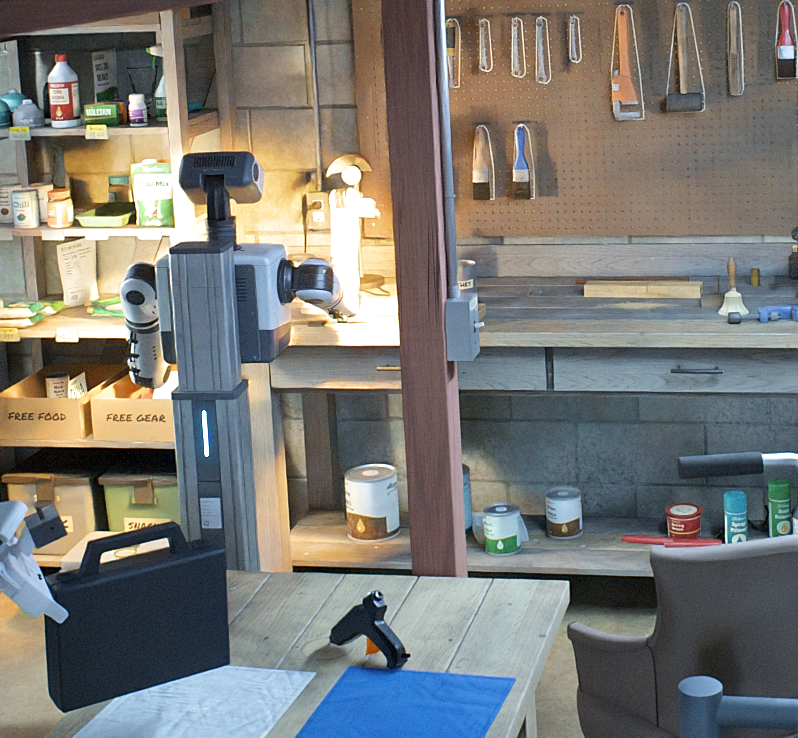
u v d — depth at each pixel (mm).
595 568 4652
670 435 5141
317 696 2575
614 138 5028
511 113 5076
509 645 2725
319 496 5217
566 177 5070
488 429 5246
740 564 2887
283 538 4747
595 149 5043
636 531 4915
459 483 3171
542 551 4793
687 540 4665
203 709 2546
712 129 4970
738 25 4917
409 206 3059
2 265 5484
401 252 3073
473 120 5101
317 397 5176
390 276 5215
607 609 4803
